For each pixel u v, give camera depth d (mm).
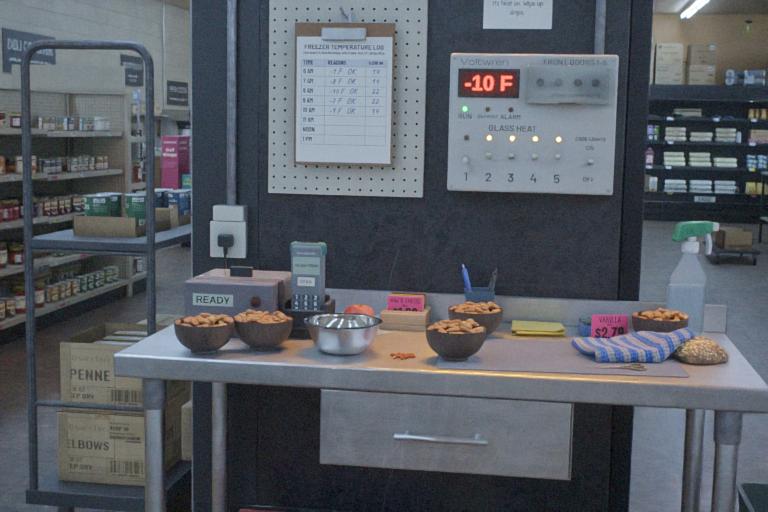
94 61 14284
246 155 2509
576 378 1912
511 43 2389
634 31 2428
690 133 16550
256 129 2498
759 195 16004
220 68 2494
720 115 16718
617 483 2554
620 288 2500
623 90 2365
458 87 2345
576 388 1910
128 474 3238
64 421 3247
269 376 1992
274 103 2463
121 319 7296
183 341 2027
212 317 2047
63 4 13331
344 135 2420
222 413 2505
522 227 2433
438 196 2453
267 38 2469
